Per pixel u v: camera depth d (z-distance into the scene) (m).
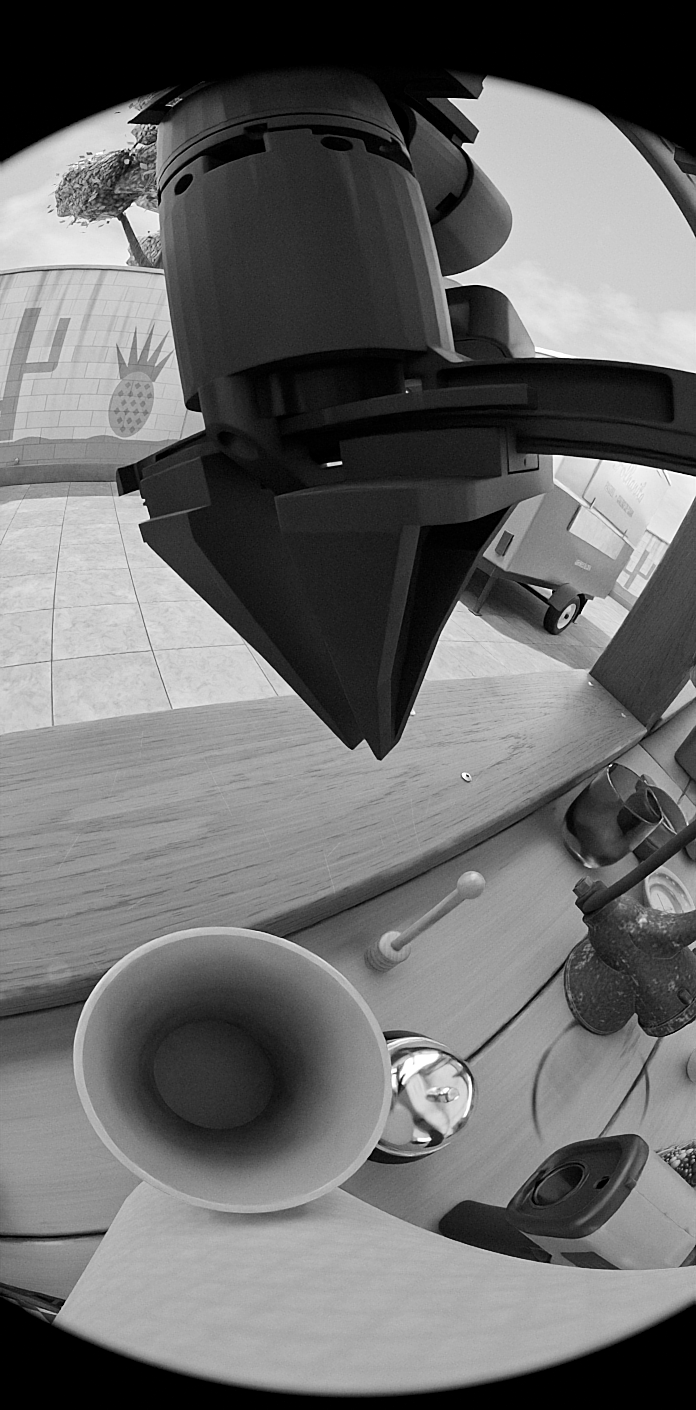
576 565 4.084
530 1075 0.190
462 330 0.078
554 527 3.315
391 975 0.227
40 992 0.115
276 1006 0.134
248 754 0.256
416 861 0.240
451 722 0.364
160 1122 0.094
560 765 0.378
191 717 0.261
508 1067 0.193
